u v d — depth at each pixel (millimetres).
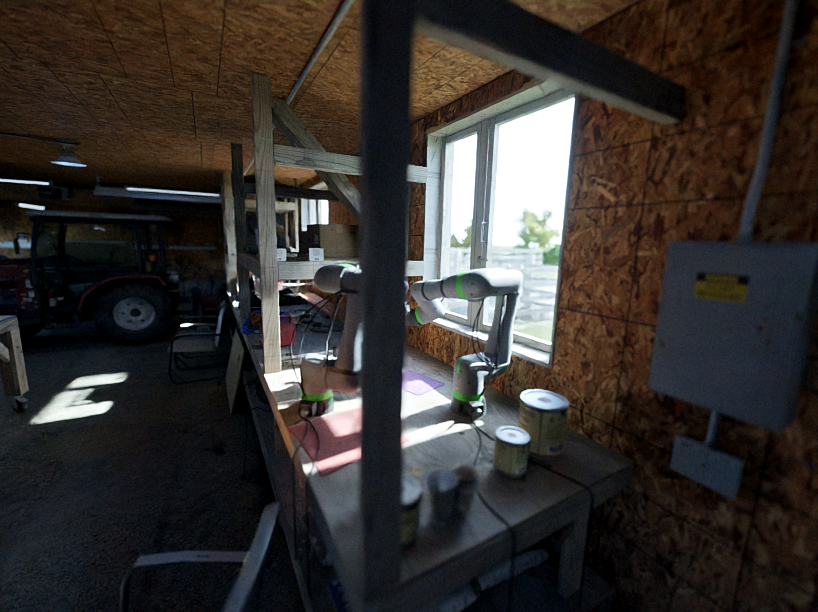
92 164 4149
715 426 1032
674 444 1114
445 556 861
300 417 1514
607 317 1321
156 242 10962
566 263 1457
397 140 627
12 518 2183
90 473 2611
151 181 5341
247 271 3245
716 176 1017
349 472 1164
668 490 1177
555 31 771
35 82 1914
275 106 2031
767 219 931
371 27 574
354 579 797
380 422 704
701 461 1054
